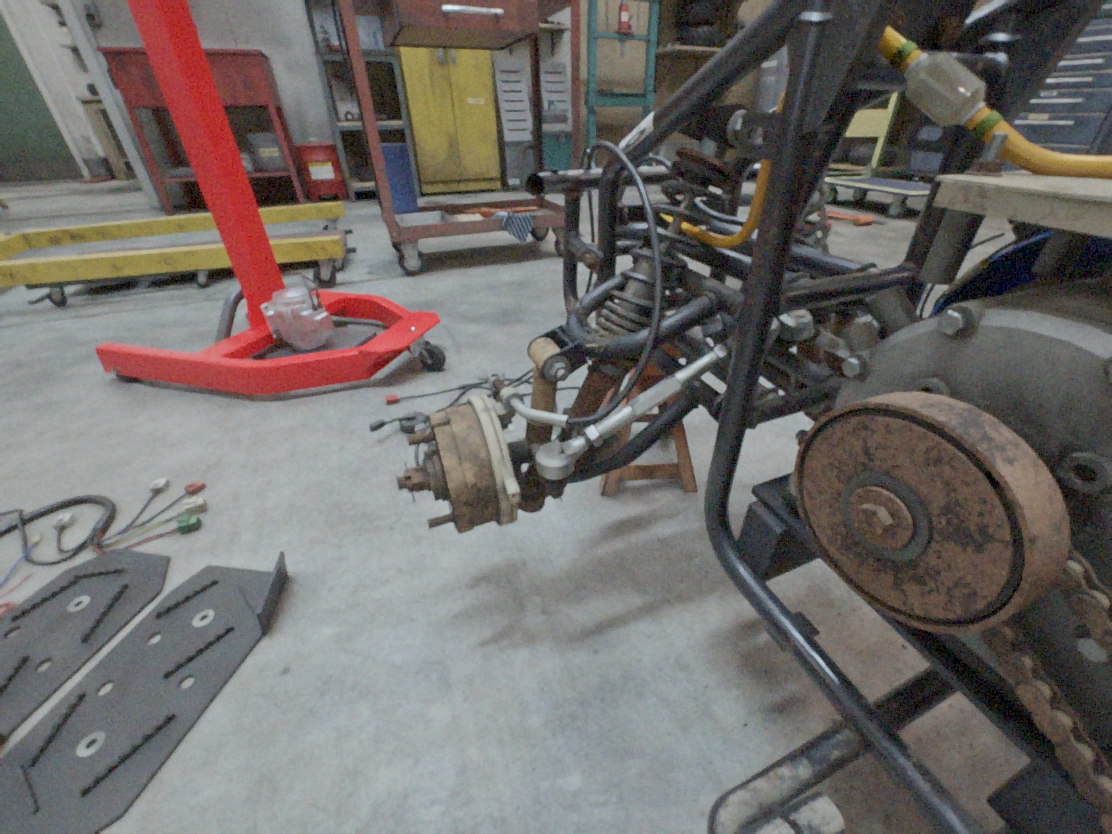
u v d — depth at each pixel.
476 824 0.369
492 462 0.375
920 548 0.188
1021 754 0.404
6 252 1.597
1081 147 2.494
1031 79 0.262
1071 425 0.181
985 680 0.240
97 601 0.538
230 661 0.479
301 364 0.910
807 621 0.376
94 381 1.023
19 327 1.312
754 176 0.543
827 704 0.443
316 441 0.820
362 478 0.734
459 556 0.601
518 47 3.586
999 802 0.243
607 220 0.459
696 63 4.169
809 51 0.222
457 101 3.244
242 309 1.412
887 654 0.483
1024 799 0.231
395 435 0.834
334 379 0.948
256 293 1.018
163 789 0.388
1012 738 0.224
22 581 0.568
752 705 0.443
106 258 1.343
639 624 0.517
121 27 2.736
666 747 0.414
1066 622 0.197
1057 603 0.198
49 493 0.708
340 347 1.074
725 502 0.388
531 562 0.592
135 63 2.510
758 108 4.322
